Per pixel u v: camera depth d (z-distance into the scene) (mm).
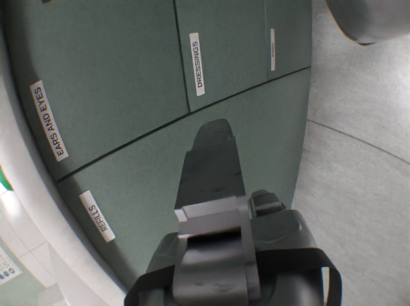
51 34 121
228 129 102
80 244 184
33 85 124
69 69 145
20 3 86
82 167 187
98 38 154
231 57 277
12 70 109
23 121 124
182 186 68
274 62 357
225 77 282
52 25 119
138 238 266
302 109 530
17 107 114
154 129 241
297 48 409
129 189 232
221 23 244
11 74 106
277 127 445
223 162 71
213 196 59
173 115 244
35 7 99
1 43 84
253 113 359
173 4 192
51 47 125
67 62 141
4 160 105
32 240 562
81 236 193
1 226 440
